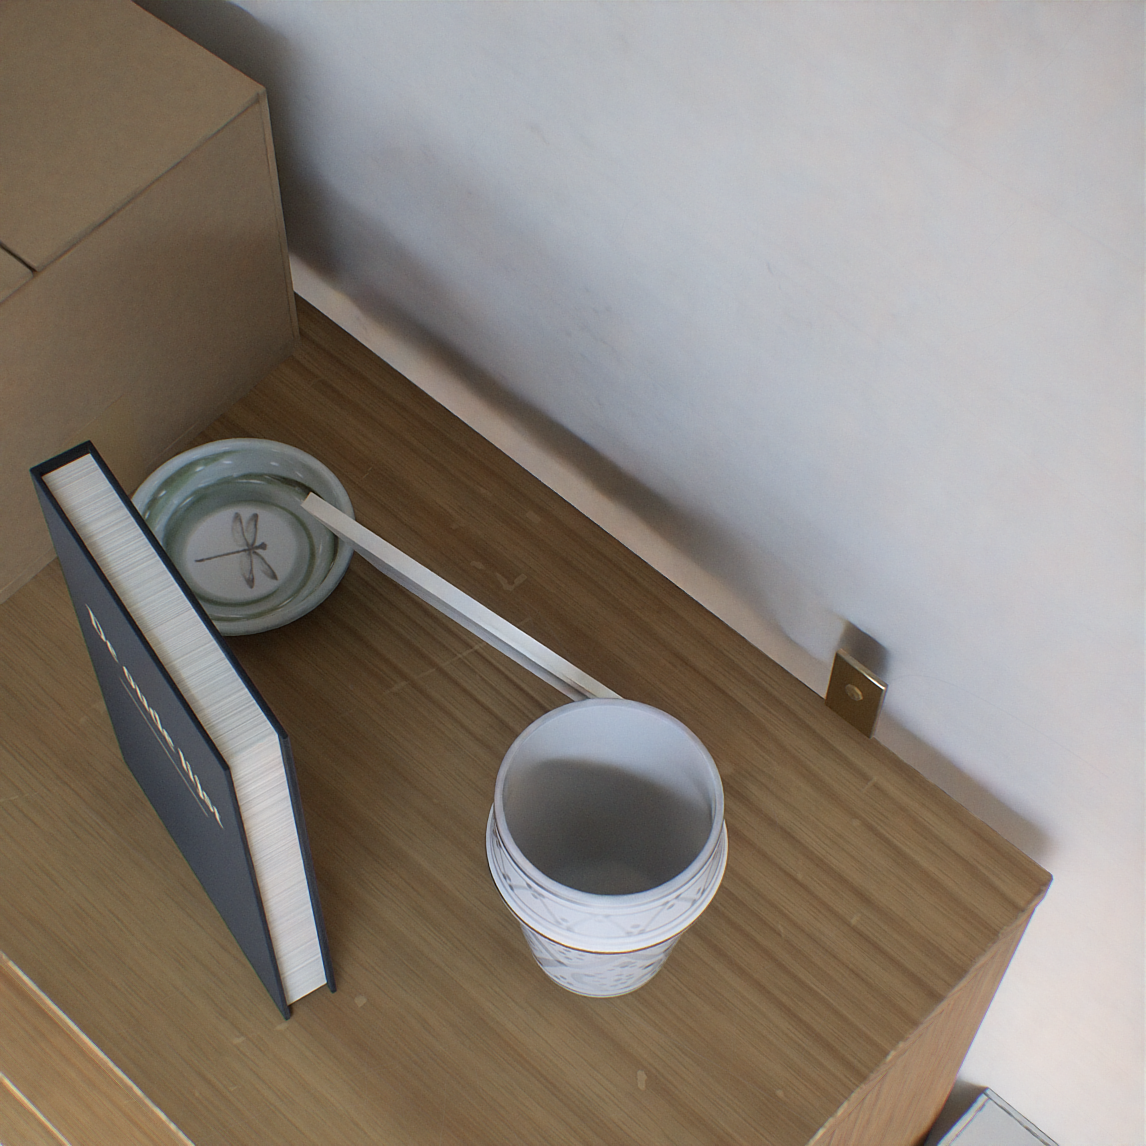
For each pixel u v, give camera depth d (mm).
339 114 898
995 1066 1031
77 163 822
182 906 831
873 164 675
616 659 887
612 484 934
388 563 802
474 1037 803
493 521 923
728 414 830
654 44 716
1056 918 897
